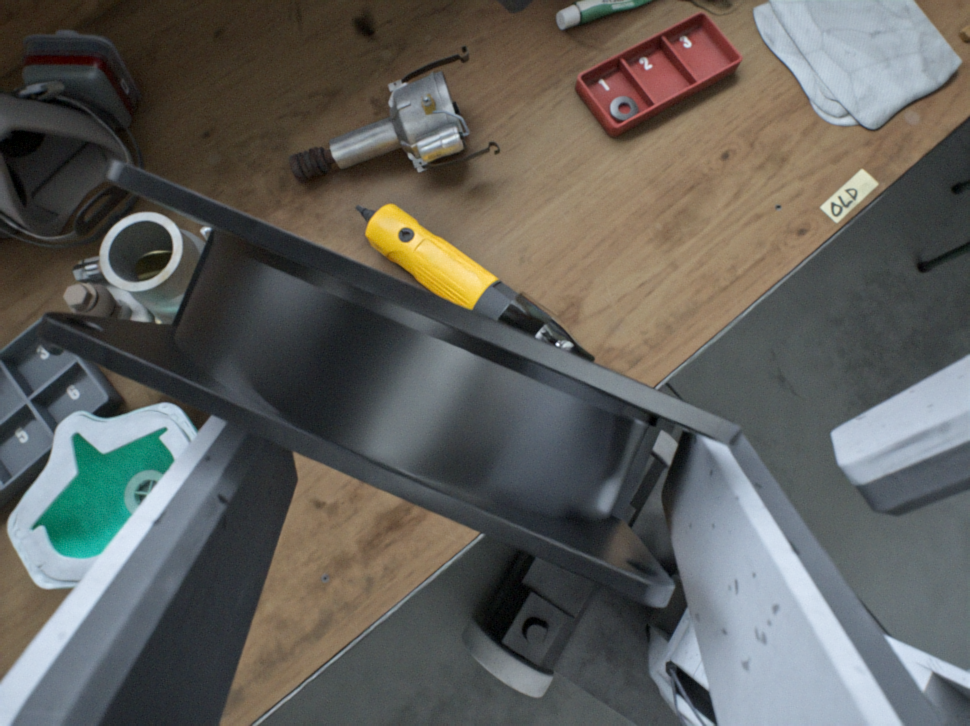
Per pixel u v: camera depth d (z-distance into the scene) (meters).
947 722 0.408
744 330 1.373
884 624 1.220
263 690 0.408
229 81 0.525
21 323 0.473
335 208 0.494
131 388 0.460
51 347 0.361
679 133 0.507
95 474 0.420
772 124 0.509
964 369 0.075
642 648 1.059
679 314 0.469
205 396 0.069
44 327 0.070
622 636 1.065
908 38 0.521
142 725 0.052
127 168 0.069
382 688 1.203
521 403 0.073
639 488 1.087
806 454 1.305
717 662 0.075
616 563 0.070
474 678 1.206
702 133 0.507
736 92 0.517
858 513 1.274
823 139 0.505
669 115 0.512
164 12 0.544
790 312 1.382
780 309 1.384
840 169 0.498
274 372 0.072
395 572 0.426
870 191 0.492
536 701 1.194
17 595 0.424
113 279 0.334
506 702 1.194
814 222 0.487
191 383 0.069
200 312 0.082
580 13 0.519
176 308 0.362
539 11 0.539
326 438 0.070
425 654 1.218
